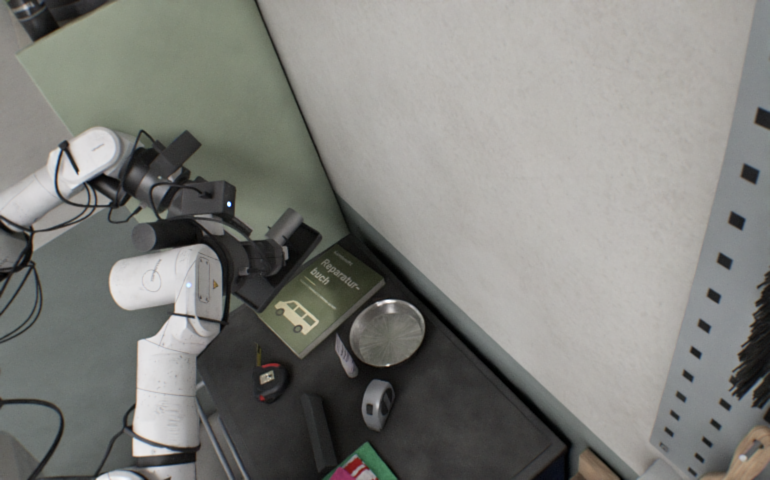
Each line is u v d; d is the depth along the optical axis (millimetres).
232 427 1060
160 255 667
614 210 492
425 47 606
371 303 1178
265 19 1034
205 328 644
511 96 524
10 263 907
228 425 1065
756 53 275
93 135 852
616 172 461
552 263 640
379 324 1122
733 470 432
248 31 1030
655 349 561
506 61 501
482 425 946
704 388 479
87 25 875
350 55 793
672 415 550
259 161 1186
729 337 415
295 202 1297
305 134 1216
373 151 942
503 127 565
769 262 343
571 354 737
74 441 1882
